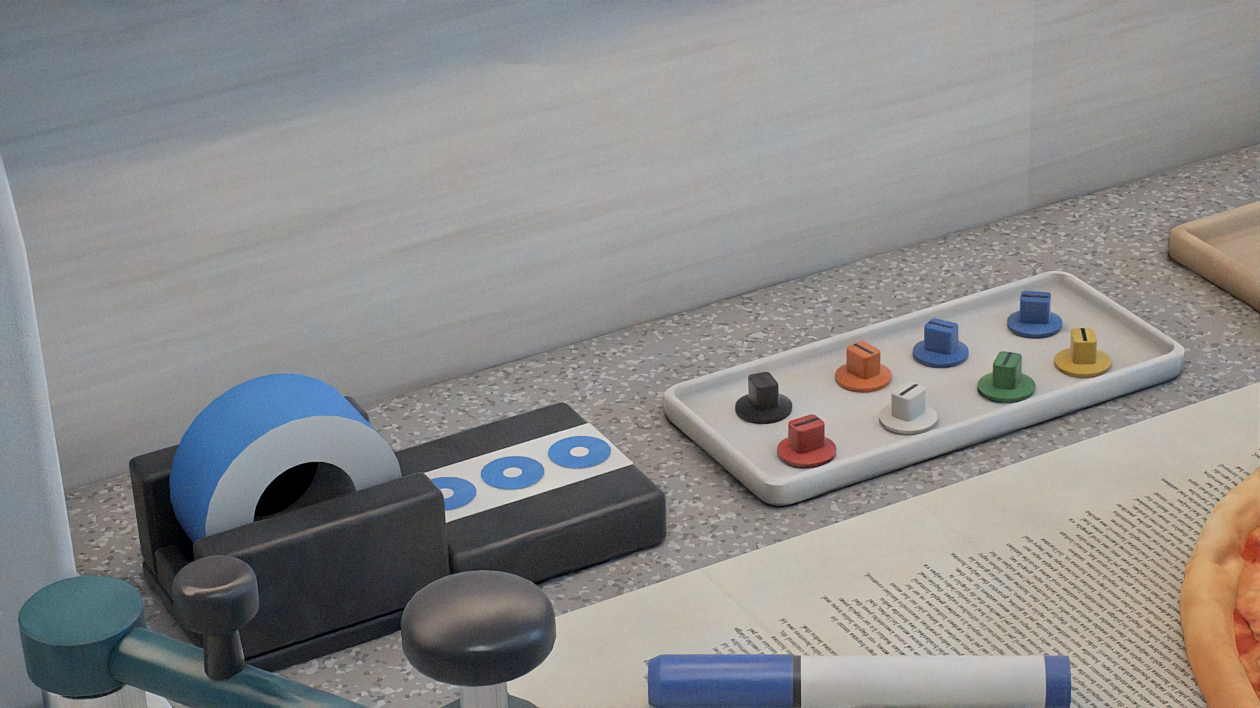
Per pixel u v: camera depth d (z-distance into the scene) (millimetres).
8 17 973
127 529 1031
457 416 1095
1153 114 1250
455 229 1097
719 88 1131
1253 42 1262
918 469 1047
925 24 1168
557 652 951
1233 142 1281
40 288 1021
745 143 1148
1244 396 1083
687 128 1131
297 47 1032
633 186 1130
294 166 1051
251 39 1021
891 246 1208
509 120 1089
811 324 1149
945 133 1197
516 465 1016
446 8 1055
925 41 1171
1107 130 1241
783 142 1157
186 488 951
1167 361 1090
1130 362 1104
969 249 1203
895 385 1095
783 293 1174
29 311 788
